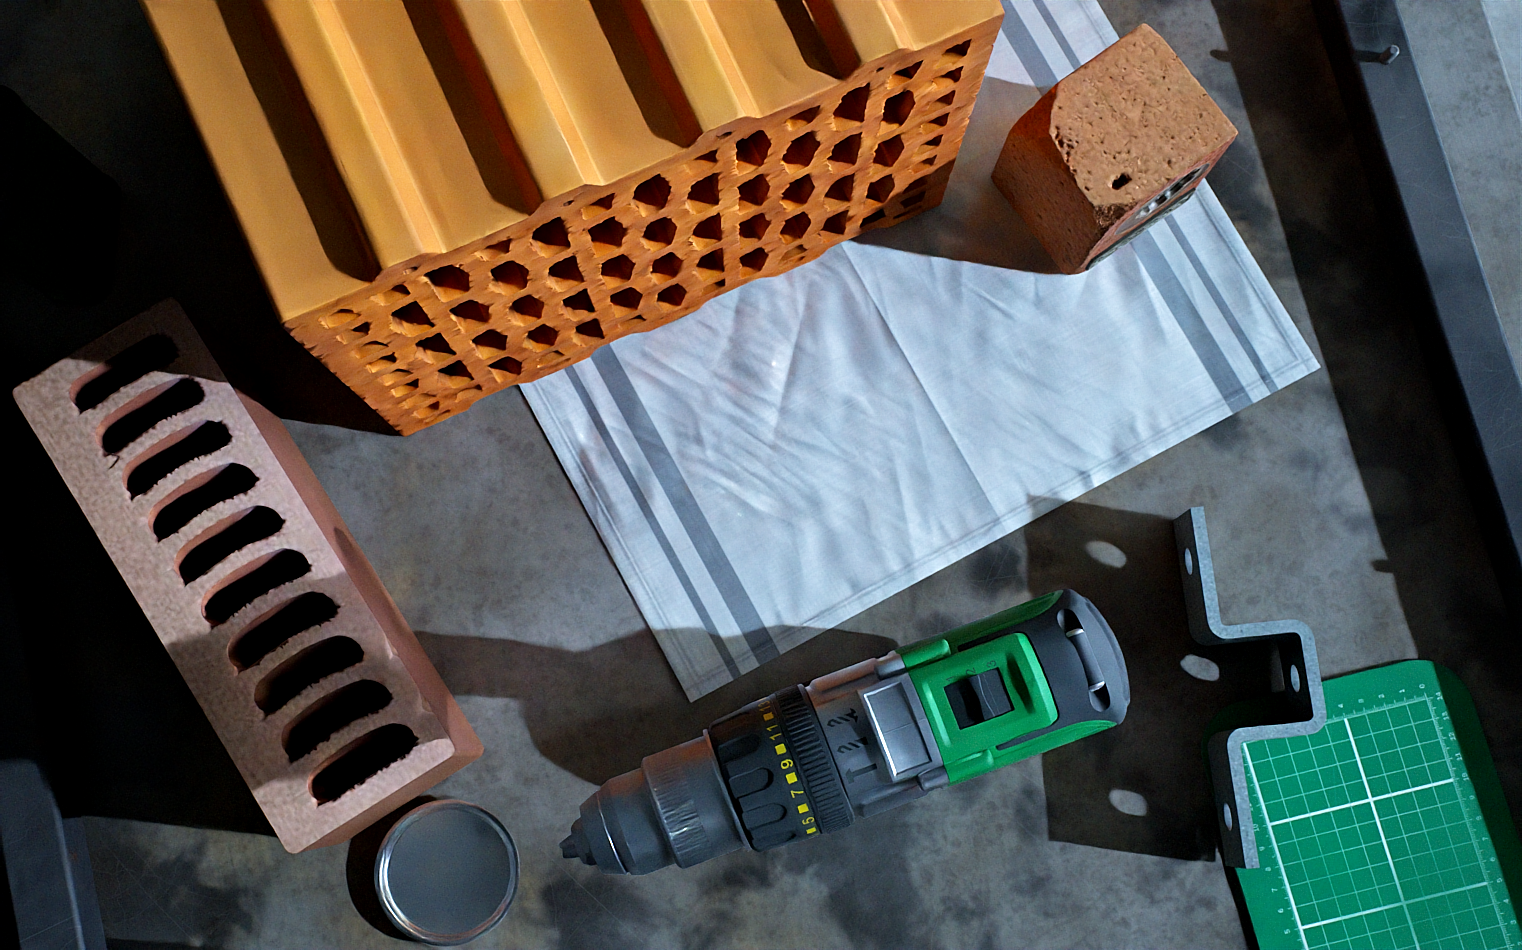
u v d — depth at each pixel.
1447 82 0.939
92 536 0.912
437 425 0.919
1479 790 0.881
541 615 0.903
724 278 0.890
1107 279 0.924
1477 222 0.927
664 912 0.880
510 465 0.915
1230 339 0.919
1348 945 0.871
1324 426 0.912
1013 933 0.876
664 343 0.923
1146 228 0.913
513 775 0.891
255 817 0.890
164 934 0.882
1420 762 0.883
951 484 0.909
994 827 0.884
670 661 0.898
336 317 0.707
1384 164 0.904
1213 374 0.916
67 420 0.832
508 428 0.918
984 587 0.902
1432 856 0.876
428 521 0.911
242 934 0.881
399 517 0.912
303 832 0.802
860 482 0.910
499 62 0.679
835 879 0.881
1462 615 0.897
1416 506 0.905
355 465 0.916
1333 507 0.906
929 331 0.922
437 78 0.689
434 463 0.916
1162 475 0.909
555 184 0.672
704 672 0.897
